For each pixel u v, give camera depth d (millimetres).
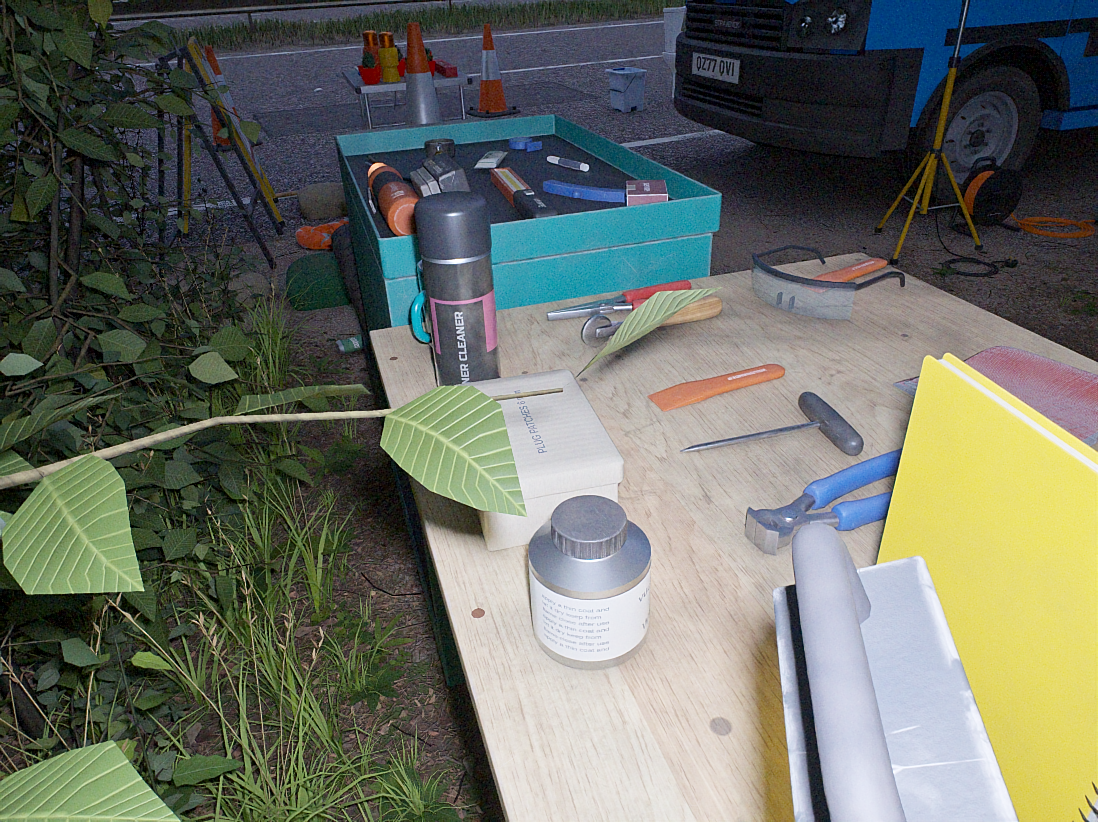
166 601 1694
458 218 649
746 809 389
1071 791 304
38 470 364
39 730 1230
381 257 925
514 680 465
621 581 440
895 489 398
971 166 3850
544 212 1029
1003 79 3626
